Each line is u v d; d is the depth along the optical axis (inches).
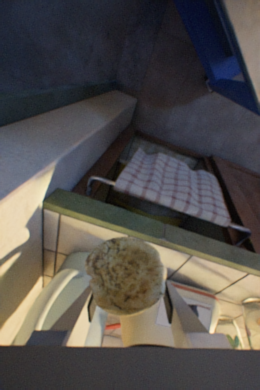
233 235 18.51
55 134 13.21
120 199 29.60
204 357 2.53
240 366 2.41
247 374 2.31
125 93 34.03
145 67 31.07
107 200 30.08
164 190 16.41
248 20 9.13
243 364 2.44
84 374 2.30
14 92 13.65
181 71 30.91
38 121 13.83
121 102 27.82
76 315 4.12
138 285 5.34
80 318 4.15
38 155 10.62
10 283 11.22
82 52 30.87
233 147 38.05
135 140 35.40
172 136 38.09
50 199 11.31
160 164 19.09
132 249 5.88
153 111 35.44
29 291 15.62
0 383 2.19
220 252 12.99
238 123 35.01
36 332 3.40
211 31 21.95
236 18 9.14
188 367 2.39
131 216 12.65
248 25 9.24
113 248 5.87
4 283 10.42
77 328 3.94
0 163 9.06
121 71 31.84
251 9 8.89
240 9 8.93
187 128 36.71
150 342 12.41
